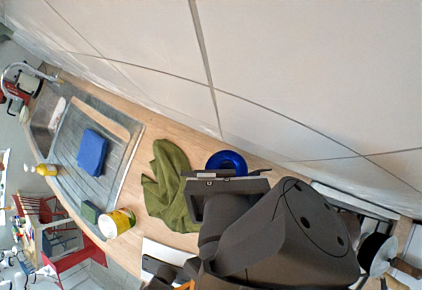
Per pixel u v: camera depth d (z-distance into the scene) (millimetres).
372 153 74
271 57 56
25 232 514
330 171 186
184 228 355
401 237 217
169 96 192
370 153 76
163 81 144
